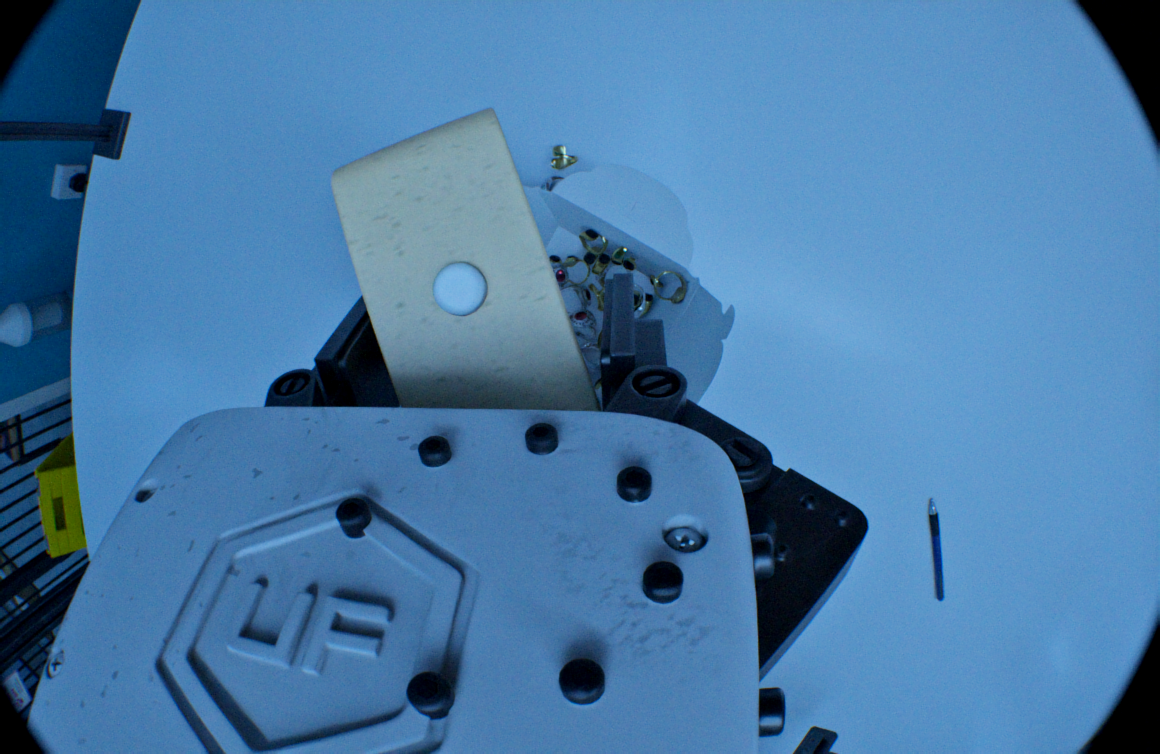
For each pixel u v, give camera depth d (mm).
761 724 50
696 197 432
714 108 410
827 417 466
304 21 422
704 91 407
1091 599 476
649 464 72
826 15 371
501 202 129
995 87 358
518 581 59
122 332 540
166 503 70
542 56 415
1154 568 450
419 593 58
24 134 329
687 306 362
